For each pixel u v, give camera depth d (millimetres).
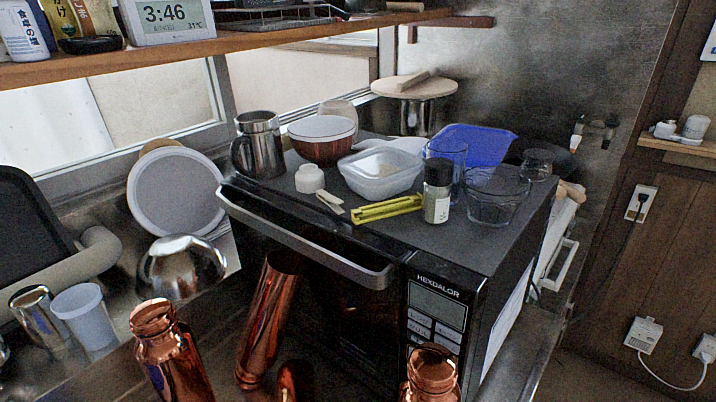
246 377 662
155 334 484
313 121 765
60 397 587
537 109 1361
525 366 708
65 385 587
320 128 773
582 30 1180
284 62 2087
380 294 531
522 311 826
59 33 648
